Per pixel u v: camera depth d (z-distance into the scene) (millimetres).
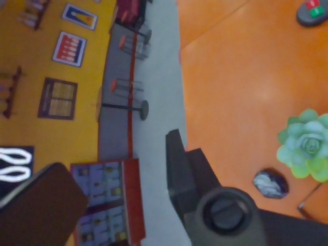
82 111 2678
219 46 451
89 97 2850
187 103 538
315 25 248
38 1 2077
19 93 1819
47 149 2035
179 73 2286
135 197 2774
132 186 2796
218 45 455
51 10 2350
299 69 277
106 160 2800
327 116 173
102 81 3153
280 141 229
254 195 321
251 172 336
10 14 1731
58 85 2365
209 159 437
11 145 1611
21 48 1889
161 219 2293
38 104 2043
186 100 544
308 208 233
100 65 3175
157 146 2555
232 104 399
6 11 1674
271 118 316
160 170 2420
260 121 335
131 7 4058
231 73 410
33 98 1990
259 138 333
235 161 372
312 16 238
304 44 269
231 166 379
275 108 311
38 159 1889
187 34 588
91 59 3009
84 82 2808
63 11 2551
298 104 275
